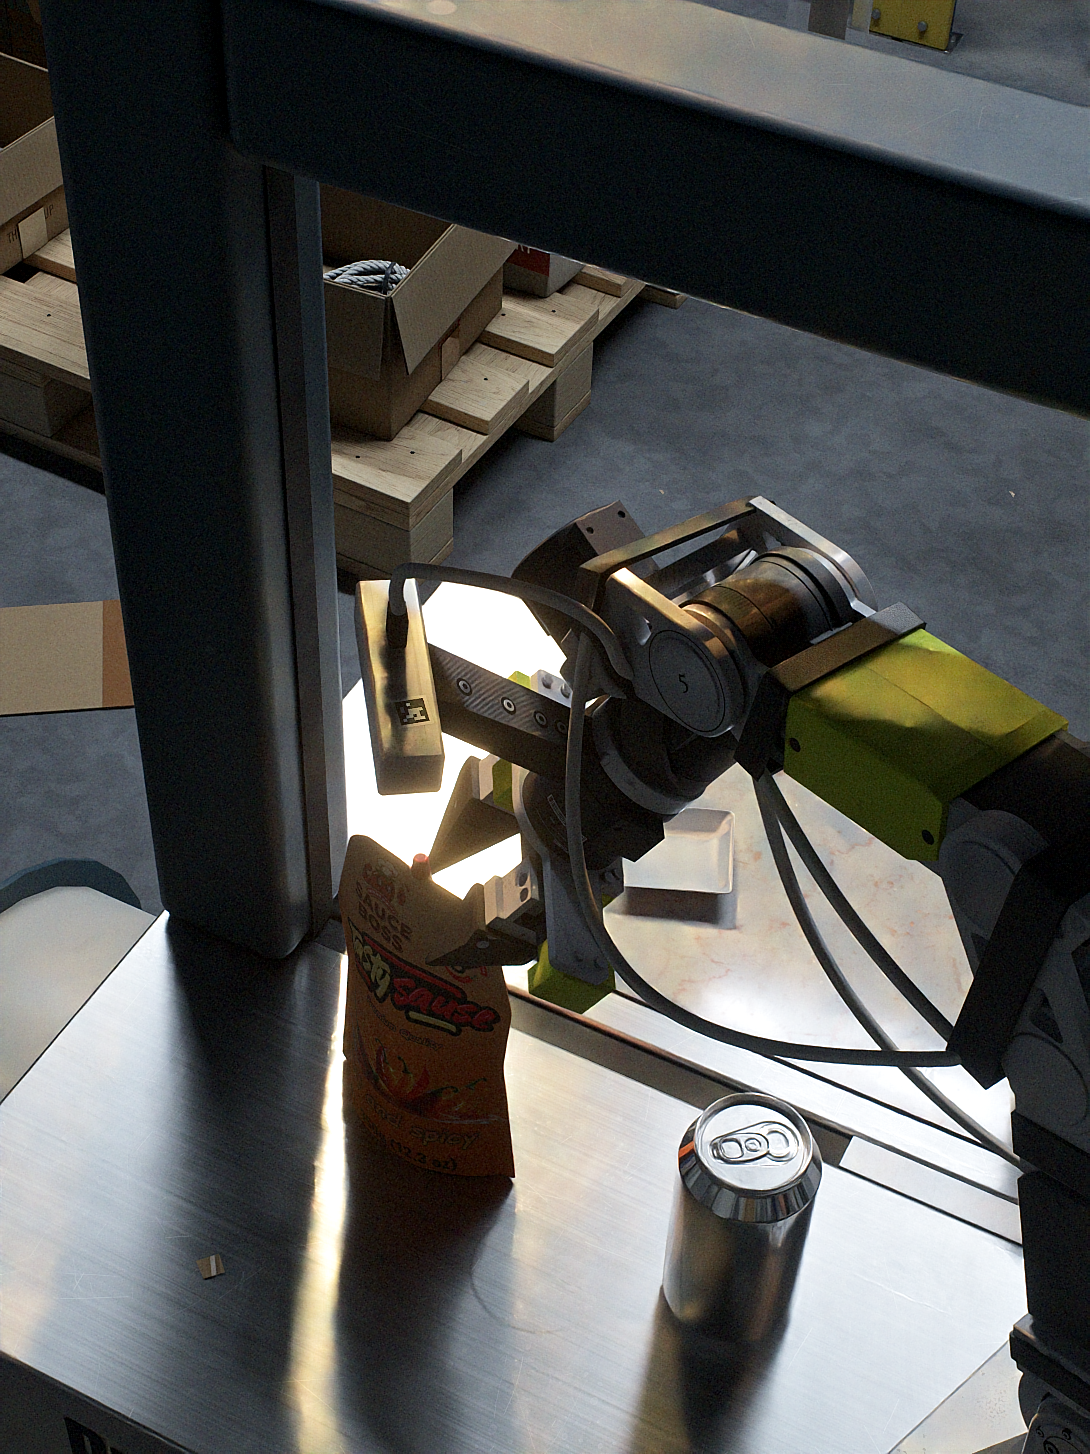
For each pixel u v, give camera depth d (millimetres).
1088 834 750
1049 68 3623
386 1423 1042
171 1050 1189
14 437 2850
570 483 2821
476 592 1458
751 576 856
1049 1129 816
